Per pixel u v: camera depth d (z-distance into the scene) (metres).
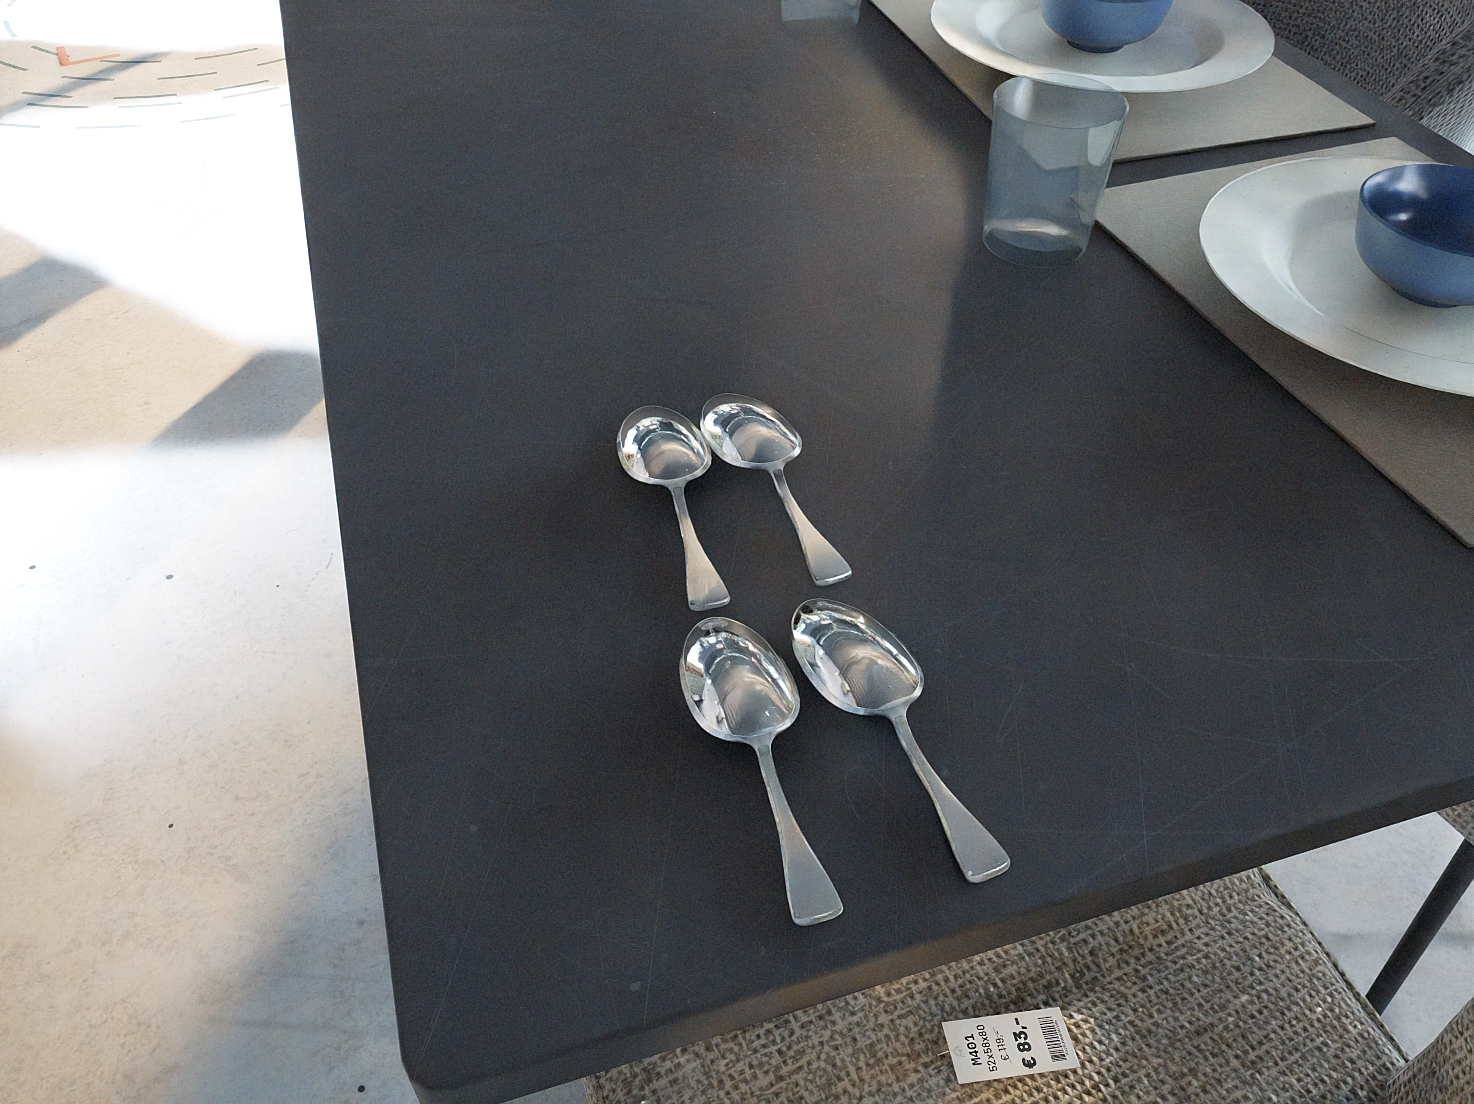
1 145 2.513
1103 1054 0.677
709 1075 0.663
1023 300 0.716
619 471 0.600
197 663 1.493
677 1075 0.663
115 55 2.854
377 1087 1.120
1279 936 0.726
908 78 0.948
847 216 0.788
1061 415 0.635
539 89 0.929
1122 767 0.472
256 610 1.558
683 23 1.028
